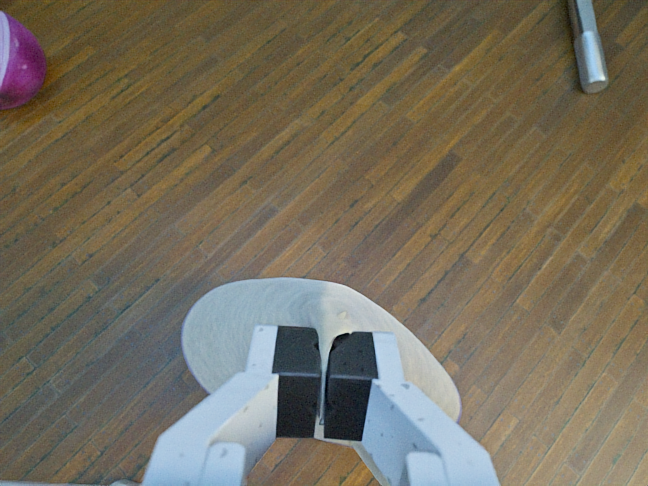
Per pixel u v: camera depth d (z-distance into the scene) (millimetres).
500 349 325
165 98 389
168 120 381
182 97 390
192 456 72
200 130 379
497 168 375
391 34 420
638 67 416
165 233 347
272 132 380
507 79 406
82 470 291
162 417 303
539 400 314
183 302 330
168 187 360
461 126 388
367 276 340
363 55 411
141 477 290
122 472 291
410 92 398
